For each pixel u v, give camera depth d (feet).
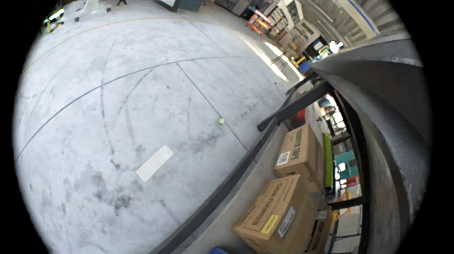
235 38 6.598
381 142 0.205
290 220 0.945
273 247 0.727
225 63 4.163
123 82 1.870
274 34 22.051
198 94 2.820
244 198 1.455
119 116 1.646
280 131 2.615
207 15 6.959
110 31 1.923
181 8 5.427
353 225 3.321
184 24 4.244
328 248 3.479
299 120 2.955
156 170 1.706
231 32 7.004
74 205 0.595
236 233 1.174
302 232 0.970
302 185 1.293
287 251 0.751
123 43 2.125
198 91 2.860
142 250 0.961
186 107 2.497
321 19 9.168
